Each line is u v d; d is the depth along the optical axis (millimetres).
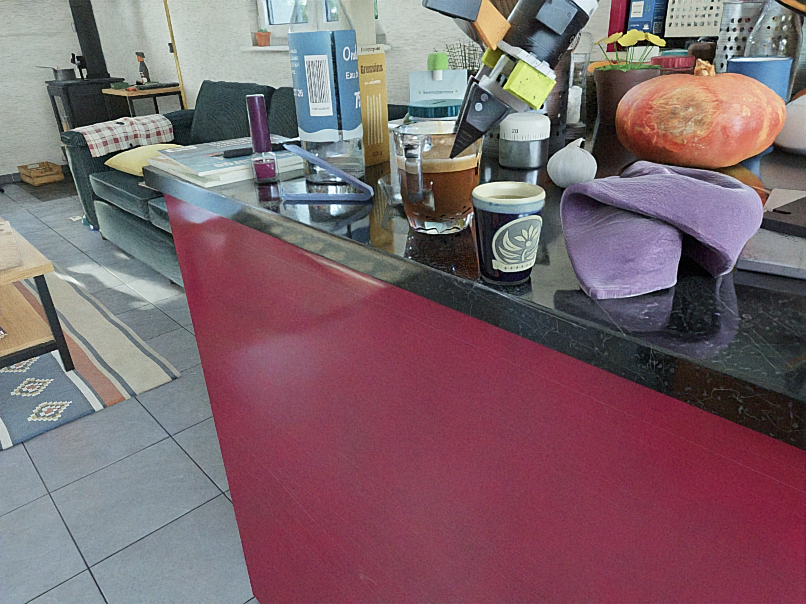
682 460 362
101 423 1833
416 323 518
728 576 365
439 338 501
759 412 302
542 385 429
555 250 478
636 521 405
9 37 4787
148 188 2791
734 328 349
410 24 2503
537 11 450
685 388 329
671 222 395
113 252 3290
